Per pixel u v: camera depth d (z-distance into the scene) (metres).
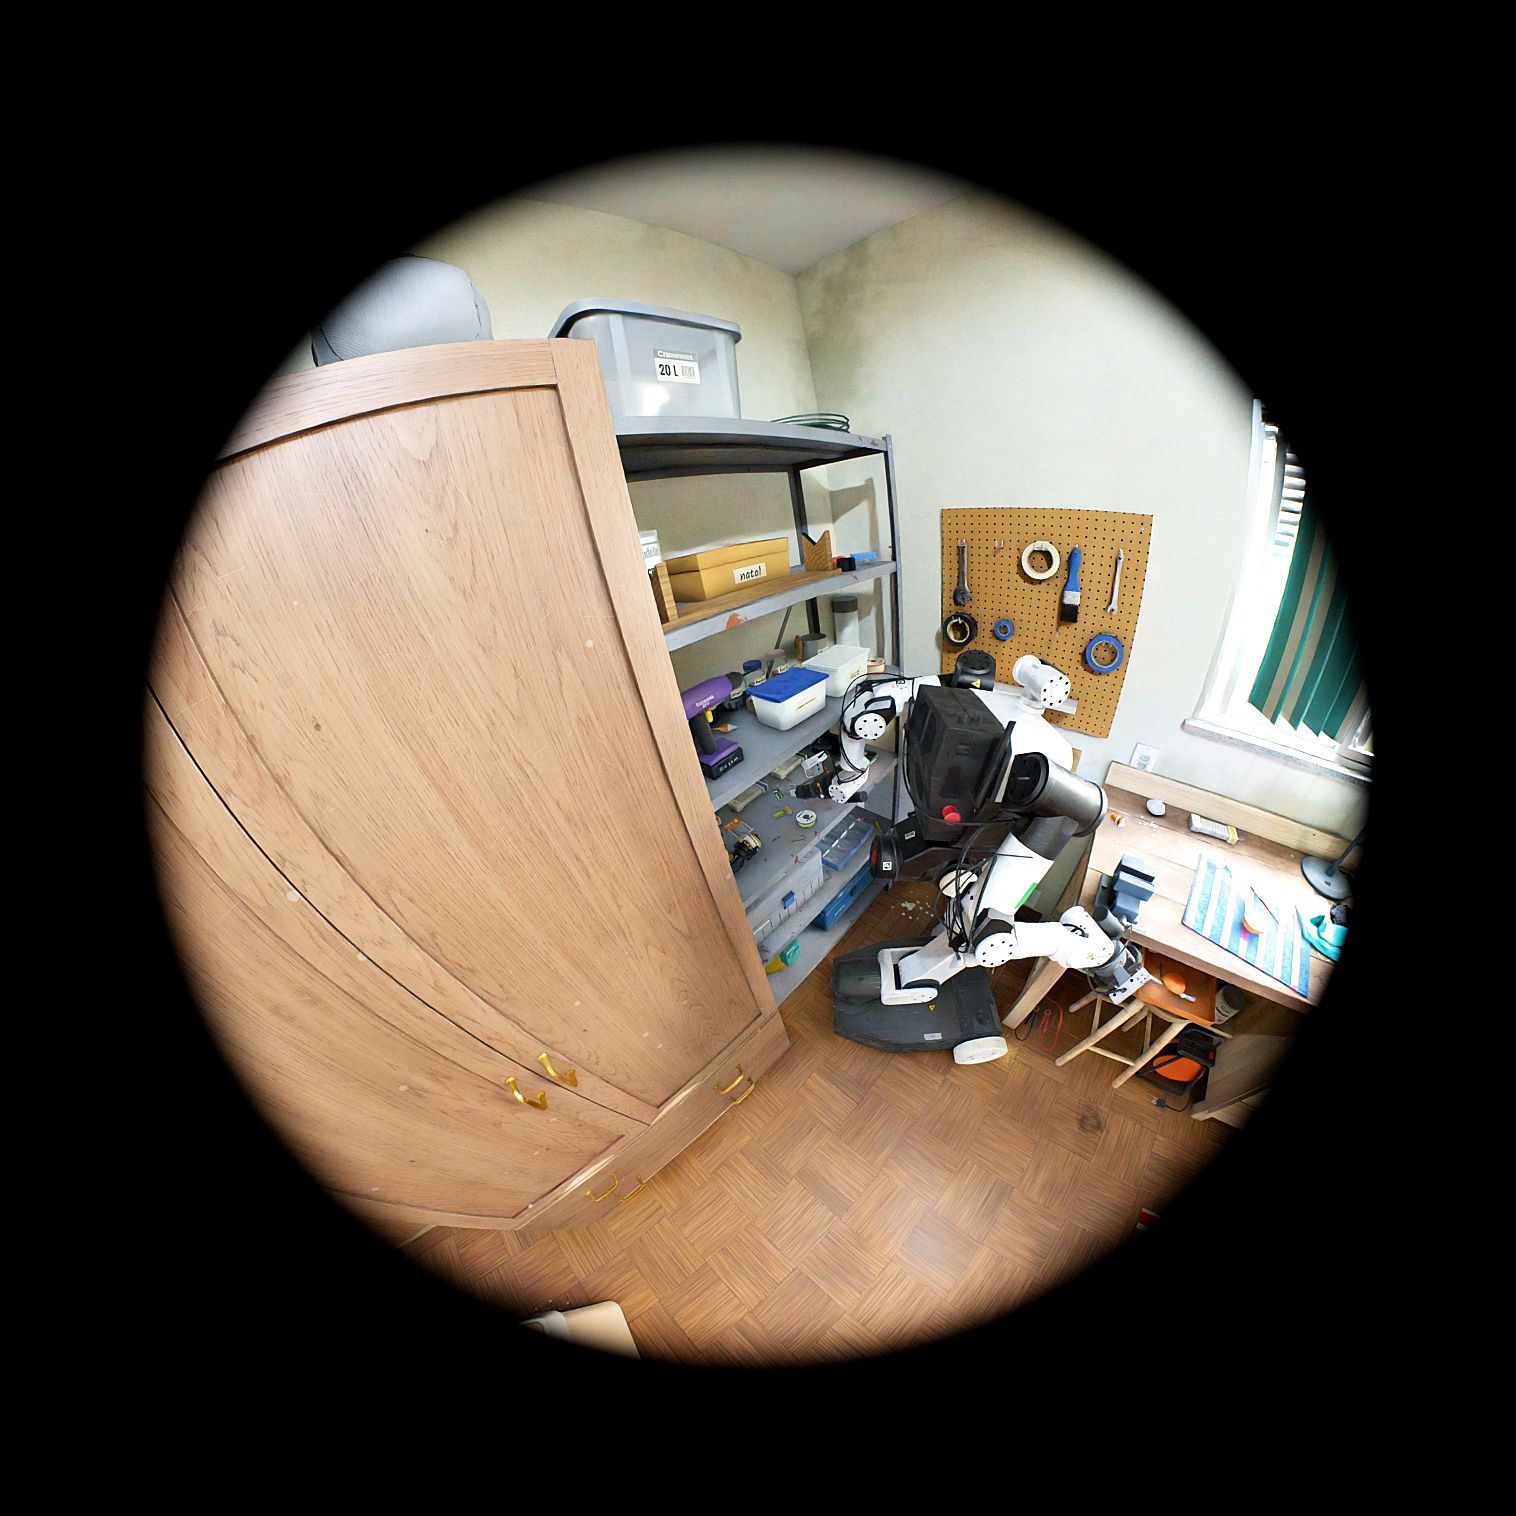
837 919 1.704
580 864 0.488
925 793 0.735
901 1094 1.103
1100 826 0.934
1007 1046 1.138
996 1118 0.934
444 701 0.323
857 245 0.693
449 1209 0.403
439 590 0.290
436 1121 0.381
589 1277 0.636
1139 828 0.881
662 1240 0.762
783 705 0.996
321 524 0.197
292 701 0.219
